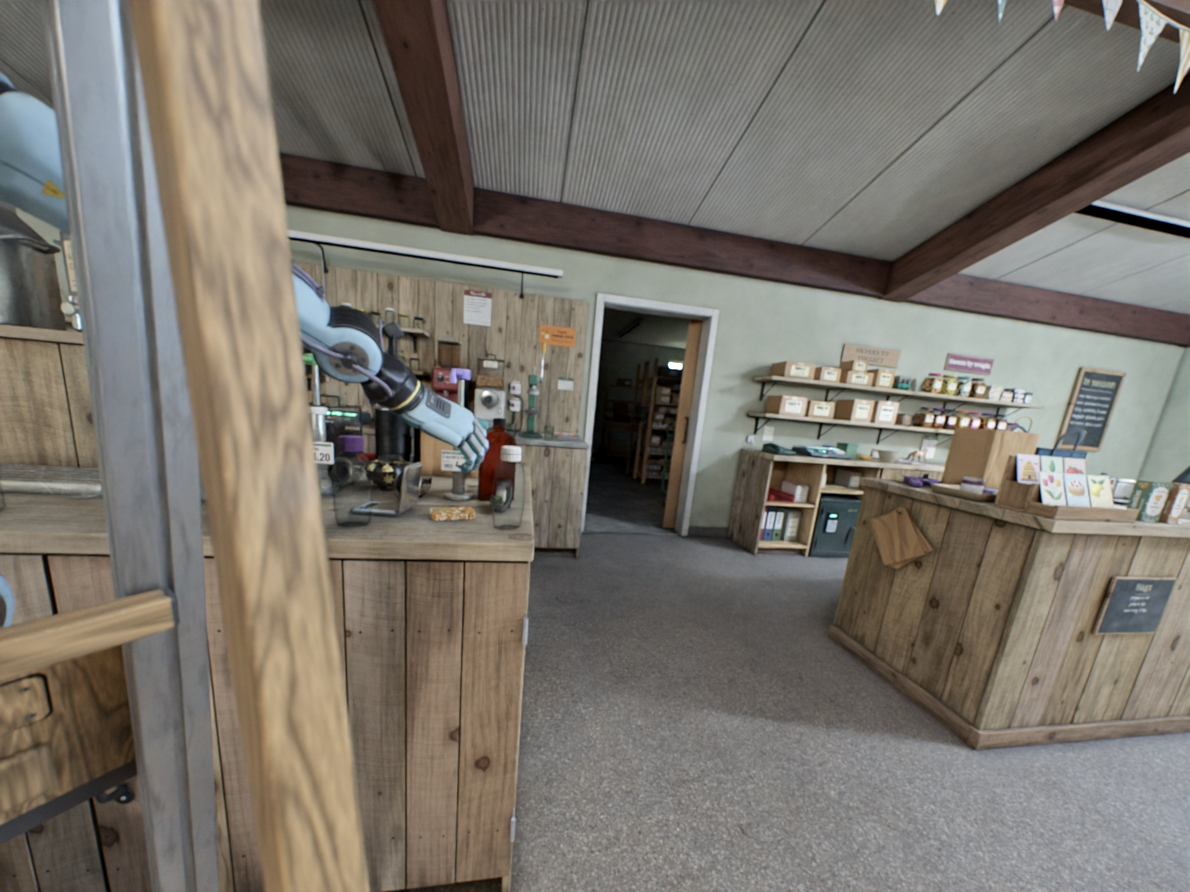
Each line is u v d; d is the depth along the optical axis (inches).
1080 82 76.18
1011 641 53.12
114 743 14.95
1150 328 155.35
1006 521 54.18
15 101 10.29
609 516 160.86
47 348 31.85
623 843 39.84
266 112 6.66
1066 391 158.41
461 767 30.33
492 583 27.68
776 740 54.47
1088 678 57.20
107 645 11.05
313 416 33.79
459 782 30.58
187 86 5.82
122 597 12.27
